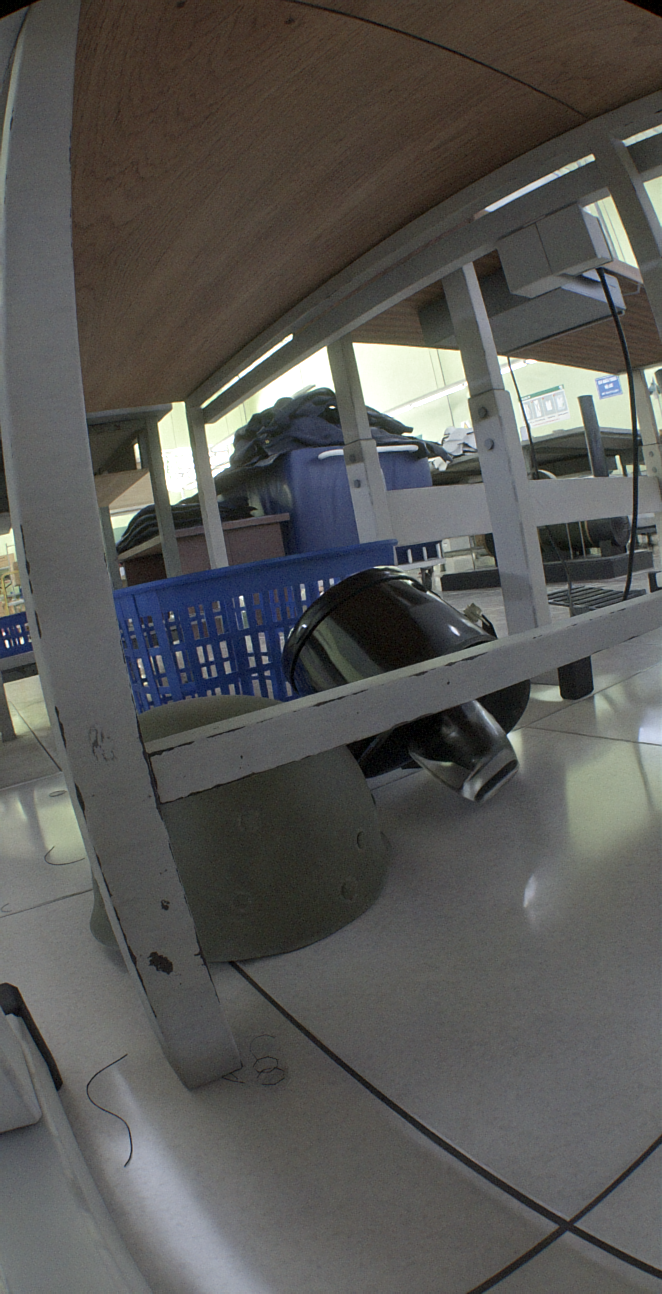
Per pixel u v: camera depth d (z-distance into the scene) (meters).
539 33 0.336
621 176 0.497
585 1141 0.207
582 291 0.914
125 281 0.822
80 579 0.257
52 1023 0.353
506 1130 0.228
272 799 0.429
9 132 0.209
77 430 0.251
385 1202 0.199
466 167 0.628
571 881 0.439
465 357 0.921
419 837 0.572
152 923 0.277
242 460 3.495
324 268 0.927
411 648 0.564
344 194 0.684
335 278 0.960
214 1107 0.273
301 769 0.450
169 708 0.483
